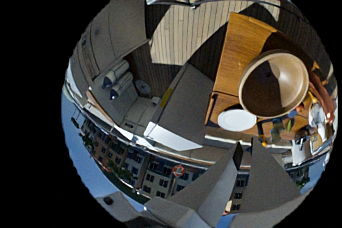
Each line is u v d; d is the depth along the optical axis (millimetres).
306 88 208
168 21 765
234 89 455
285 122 549
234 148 82
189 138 736
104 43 384
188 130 761
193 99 932
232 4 537
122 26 467
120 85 1078
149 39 925
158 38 933
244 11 563
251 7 502
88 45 229
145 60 1198
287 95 319
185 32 858
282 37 213
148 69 1320
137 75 1432
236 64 359
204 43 929
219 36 837
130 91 1600
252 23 222
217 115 639
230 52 328
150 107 1735
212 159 1687
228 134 1585
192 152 1768
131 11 441
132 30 609
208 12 655
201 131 831
